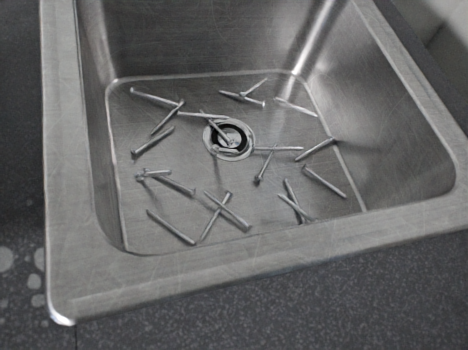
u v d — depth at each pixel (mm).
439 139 423
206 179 527
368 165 540
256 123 602
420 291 316
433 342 295
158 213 485
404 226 345
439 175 426
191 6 520
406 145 469
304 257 307
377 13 530
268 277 296
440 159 425
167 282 274
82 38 424
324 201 548
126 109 564
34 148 314
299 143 598
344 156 591
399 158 483
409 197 466
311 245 316
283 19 585
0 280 256
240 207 514
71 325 250
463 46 1005
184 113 567
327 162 589
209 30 563
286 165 569
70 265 268
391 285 314
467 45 994
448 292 321
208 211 501
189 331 263
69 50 377
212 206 506
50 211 284
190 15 532
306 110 630
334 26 580
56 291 256
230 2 532
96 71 517
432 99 453
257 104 625
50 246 271
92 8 469
